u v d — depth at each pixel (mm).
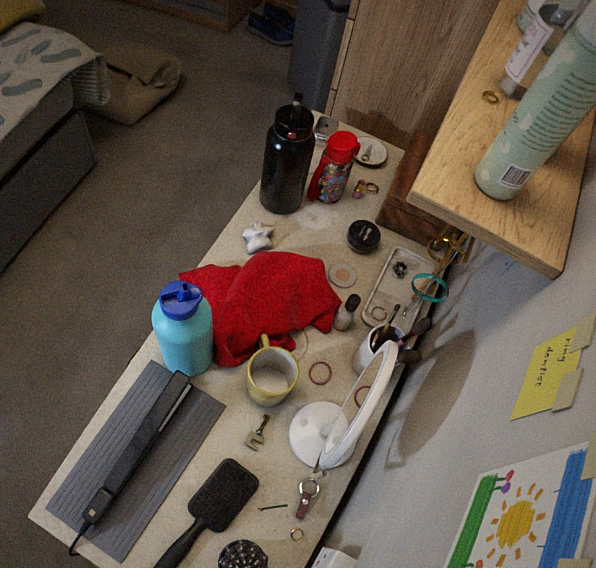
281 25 2315
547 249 399
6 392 1599
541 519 251
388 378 504
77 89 1539
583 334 307
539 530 248
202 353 745
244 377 833
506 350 448
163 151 1990
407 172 881
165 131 2035
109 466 773
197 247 1810
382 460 706
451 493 403
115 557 720
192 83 2159
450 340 682
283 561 722
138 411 807
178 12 2344
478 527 320
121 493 757
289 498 759
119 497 755
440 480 445
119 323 1695
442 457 474
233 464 764
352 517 686
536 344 384
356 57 997
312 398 820
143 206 1881
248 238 921
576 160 443
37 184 1655
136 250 1805
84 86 1517
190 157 1977
